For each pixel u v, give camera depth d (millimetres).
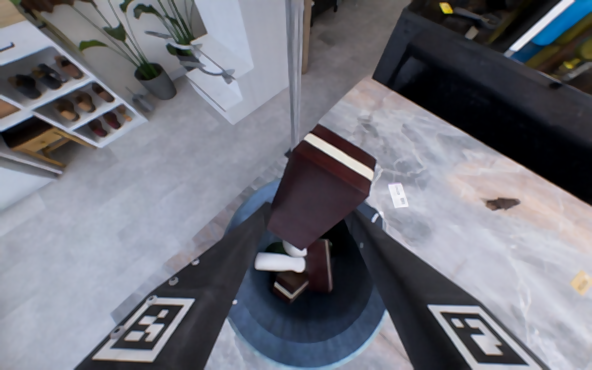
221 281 64
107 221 1304
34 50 980
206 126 1661
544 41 621
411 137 689
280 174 610
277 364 243
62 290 1132
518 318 470
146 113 1698
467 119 816
